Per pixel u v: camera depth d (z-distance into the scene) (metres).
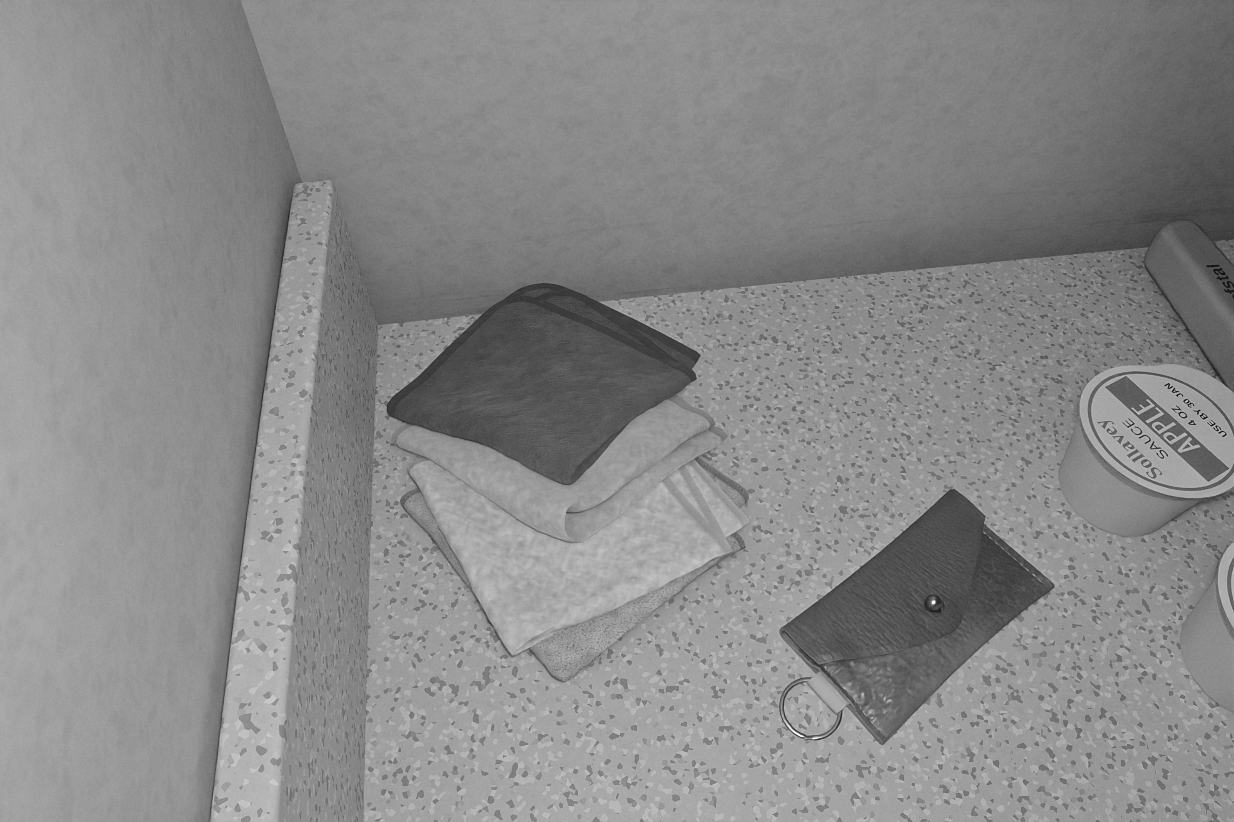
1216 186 0.519
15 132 0.181
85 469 0.196
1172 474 0.356
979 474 0.416
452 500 0.385
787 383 0.451
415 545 0.394
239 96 0.340
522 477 0.387
